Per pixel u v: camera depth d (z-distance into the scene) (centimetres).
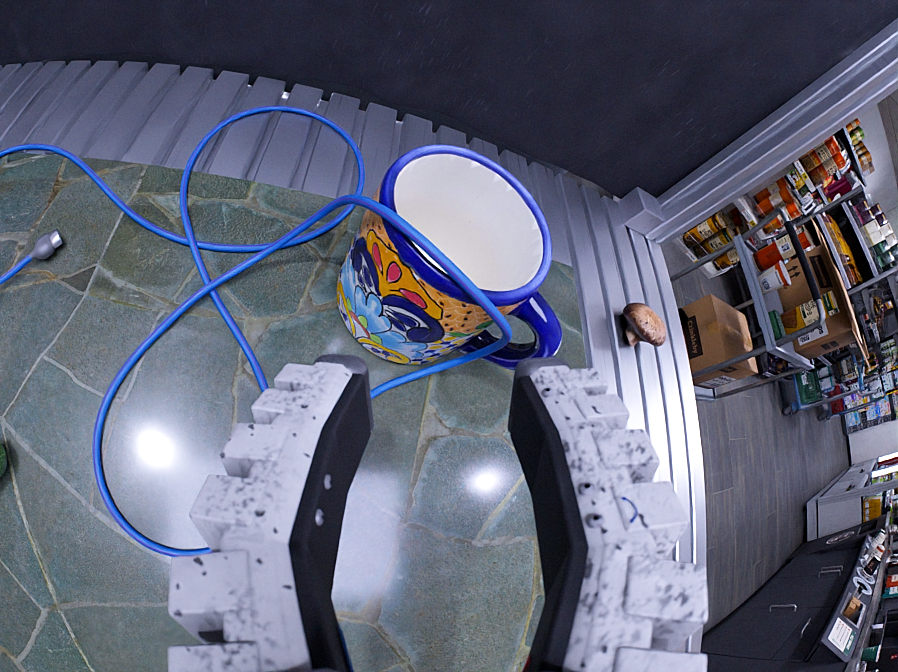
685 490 31.6
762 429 223.8
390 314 18.3
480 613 19.8
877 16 10.6
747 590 163.8
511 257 21.5
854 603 74.5
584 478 5.8
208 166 23.2
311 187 25.0
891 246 141.2
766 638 98.1
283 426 6.7
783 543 202.1
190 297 18.3
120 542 12.9
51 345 14.0
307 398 7.6
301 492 5.6
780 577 162.9
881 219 147.1
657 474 30.4
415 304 16.8
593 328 32.4
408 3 22.6
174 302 18.4
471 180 20.4
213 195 21.4
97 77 19.1
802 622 95.2
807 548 196.0
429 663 17.3
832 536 187.5
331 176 26.0
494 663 18.7
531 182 37.4
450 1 22.2
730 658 95.2
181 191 19.9
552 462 6.4
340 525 6.8
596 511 5.2
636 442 6.4
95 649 9.4
